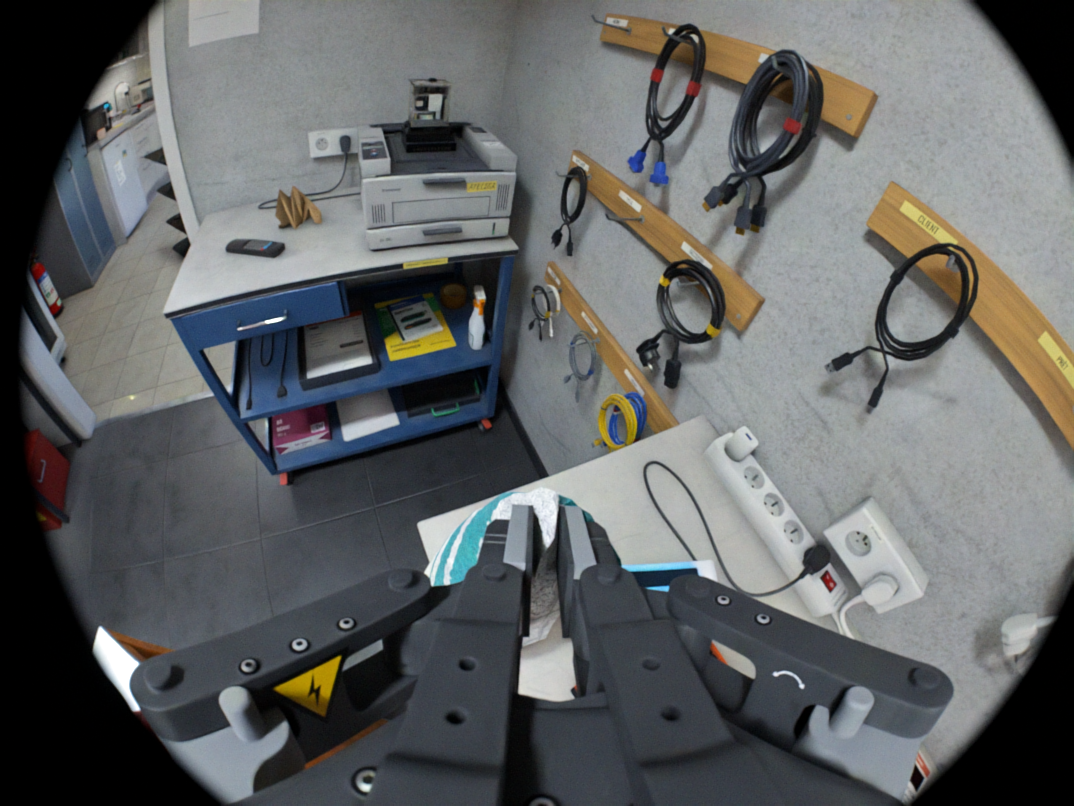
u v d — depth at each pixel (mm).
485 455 1508
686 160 569
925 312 318
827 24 298
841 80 305
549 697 331
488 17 876
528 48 887
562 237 969
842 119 323
